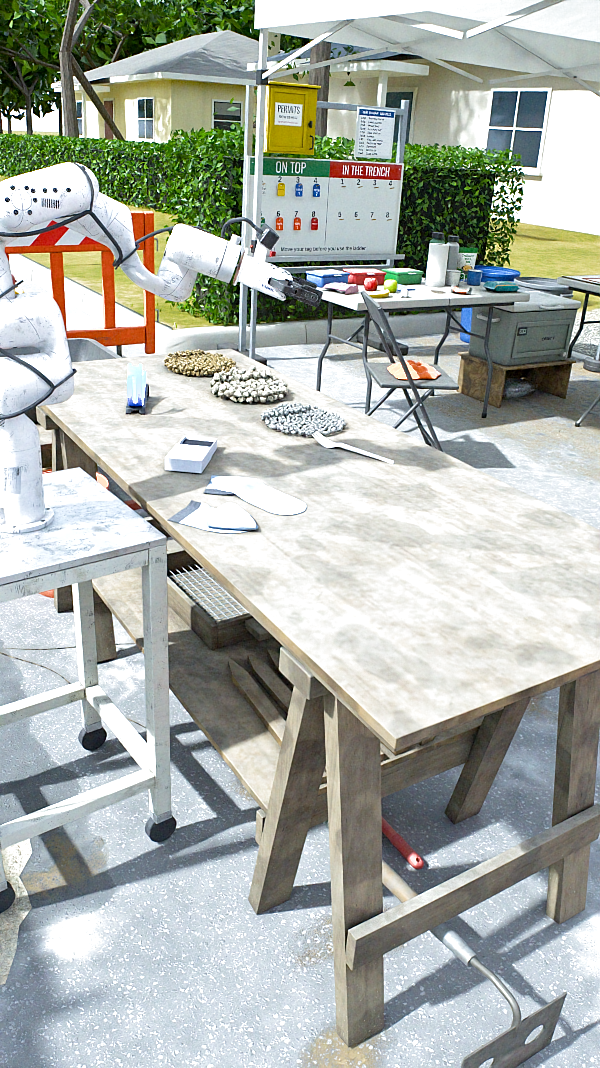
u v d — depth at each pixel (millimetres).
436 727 1066
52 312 1484
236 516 1564
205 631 2088
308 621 1269
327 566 1435
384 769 1745
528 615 1321
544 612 1332
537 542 1570
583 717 1609
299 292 1590
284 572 1407
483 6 4462
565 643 1251
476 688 1135
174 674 1979
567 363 5386
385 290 4299
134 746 1873
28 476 1529
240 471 1814
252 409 2225
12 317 1441
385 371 4065
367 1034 1481
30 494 1545
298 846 1640
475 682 1148
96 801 1719
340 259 5866
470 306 4626
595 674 1599
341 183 5754
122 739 1918
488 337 4868
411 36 4493
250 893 1728
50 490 1736
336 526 1585
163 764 1791
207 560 1434
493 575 1439
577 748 1621
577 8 4604
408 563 1462
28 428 1498
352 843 1354
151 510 1625
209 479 1763
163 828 1877
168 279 1622
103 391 2304
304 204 5672
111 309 5411
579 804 1666
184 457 1787
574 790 1646
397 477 1833
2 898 1672
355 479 1809
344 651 1200
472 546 1539
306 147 5401
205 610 2252
